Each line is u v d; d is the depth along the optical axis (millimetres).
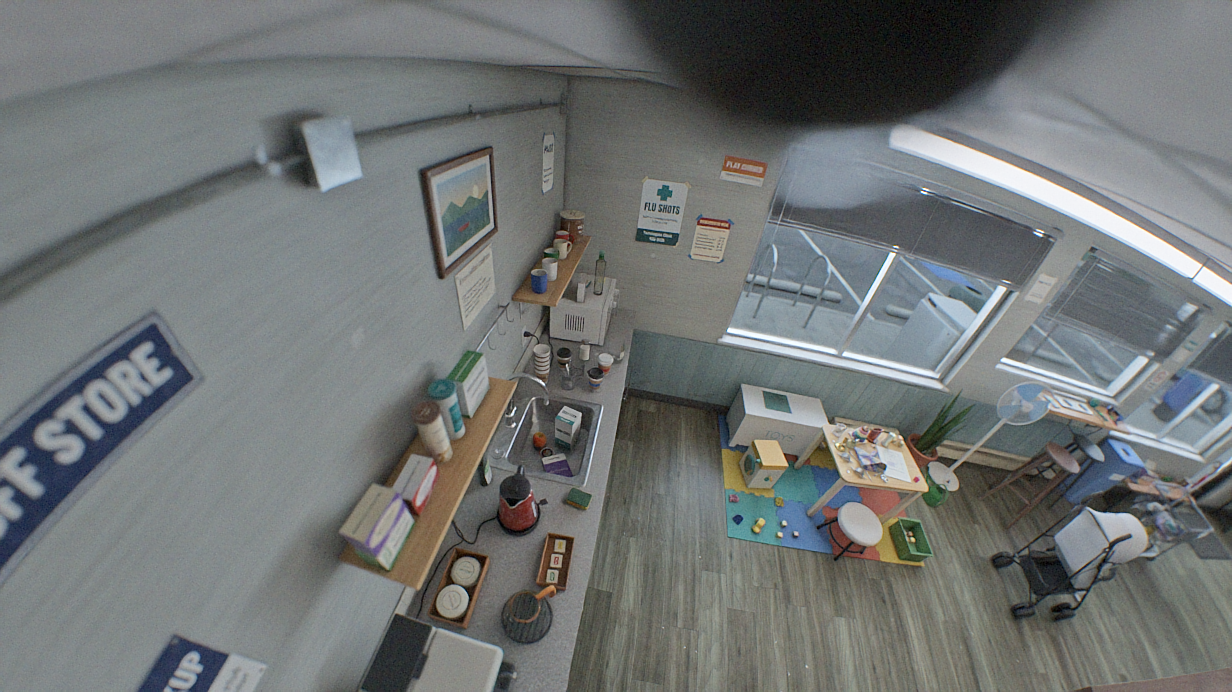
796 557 2249
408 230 833
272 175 444
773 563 2222
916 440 2767
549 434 2001
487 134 1095
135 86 250
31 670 210
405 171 764
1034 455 2586
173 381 383
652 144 1939
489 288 1397
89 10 90
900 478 2117
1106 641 1538
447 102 840
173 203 322
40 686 216
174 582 402
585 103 1862
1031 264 1659
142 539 357
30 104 167
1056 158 370
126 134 261
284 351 563
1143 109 92
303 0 182
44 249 218
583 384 2054
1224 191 104
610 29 53
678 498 2574
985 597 1941
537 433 1916
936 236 1787
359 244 685
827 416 2948
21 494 220
